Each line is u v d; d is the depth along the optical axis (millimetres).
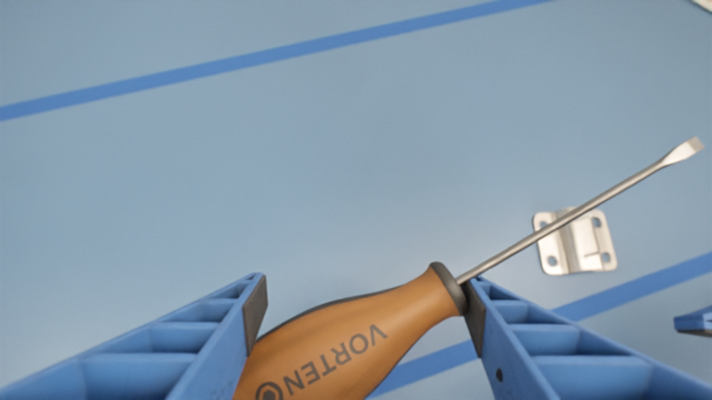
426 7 480
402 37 464
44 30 438
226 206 390
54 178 388
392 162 415
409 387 351
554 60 468
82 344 345
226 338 97
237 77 435
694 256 404
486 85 451
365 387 115
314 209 395
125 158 399
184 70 433
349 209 397
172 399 71
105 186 389
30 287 357
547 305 380
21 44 431
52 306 353
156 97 422
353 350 113
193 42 445
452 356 361
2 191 381
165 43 442
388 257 385
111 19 447
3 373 335
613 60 473
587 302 383
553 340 97
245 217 388
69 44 434
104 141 403
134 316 355
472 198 409
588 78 463
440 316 121
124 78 426
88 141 402
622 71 469
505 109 443
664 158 131
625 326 379
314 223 391
